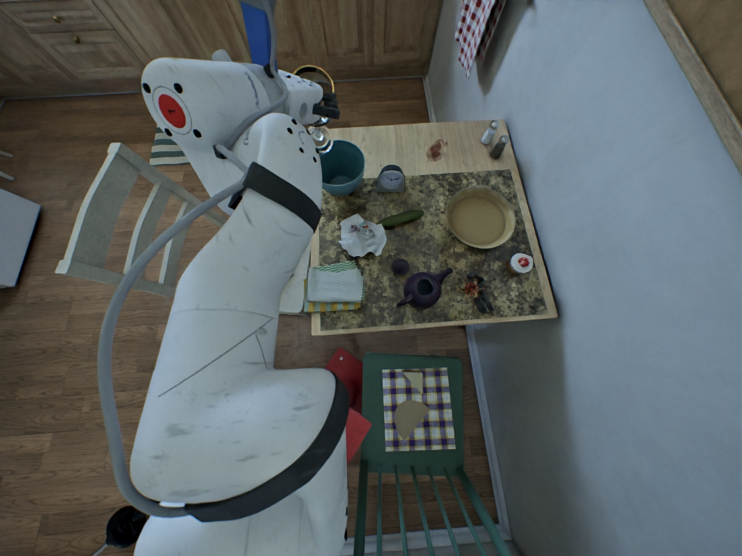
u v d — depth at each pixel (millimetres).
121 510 1169
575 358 724
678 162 459
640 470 564
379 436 933
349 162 855
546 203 795
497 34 995
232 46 1698
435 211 857
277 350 1453
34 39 1581
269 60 295
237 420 154
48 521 1232
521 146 897
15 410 1367
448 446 922
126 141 1864
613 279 595
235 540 187
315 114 373
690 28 419
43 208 1709
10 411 1366
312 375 185
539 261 810
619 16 541
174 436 147
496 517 1236
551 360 822
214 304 180
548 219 791
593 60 607
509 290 781
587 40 618
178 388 157
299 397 167
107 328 151
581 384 709
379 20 1615
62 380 1409
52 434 1335
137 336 1475
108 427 149
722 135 386
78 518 1235
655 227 502
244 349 181
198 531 188
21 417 1358
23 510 1244
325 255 813
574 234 697
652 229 507
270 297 214
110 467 1294
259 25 269
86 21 1519
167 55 1717
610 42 564
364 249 809
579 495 744
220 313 179
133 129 1894
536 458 937
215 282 187
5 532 1220
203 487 145
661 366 509
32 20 1497
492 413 1269
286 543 190
